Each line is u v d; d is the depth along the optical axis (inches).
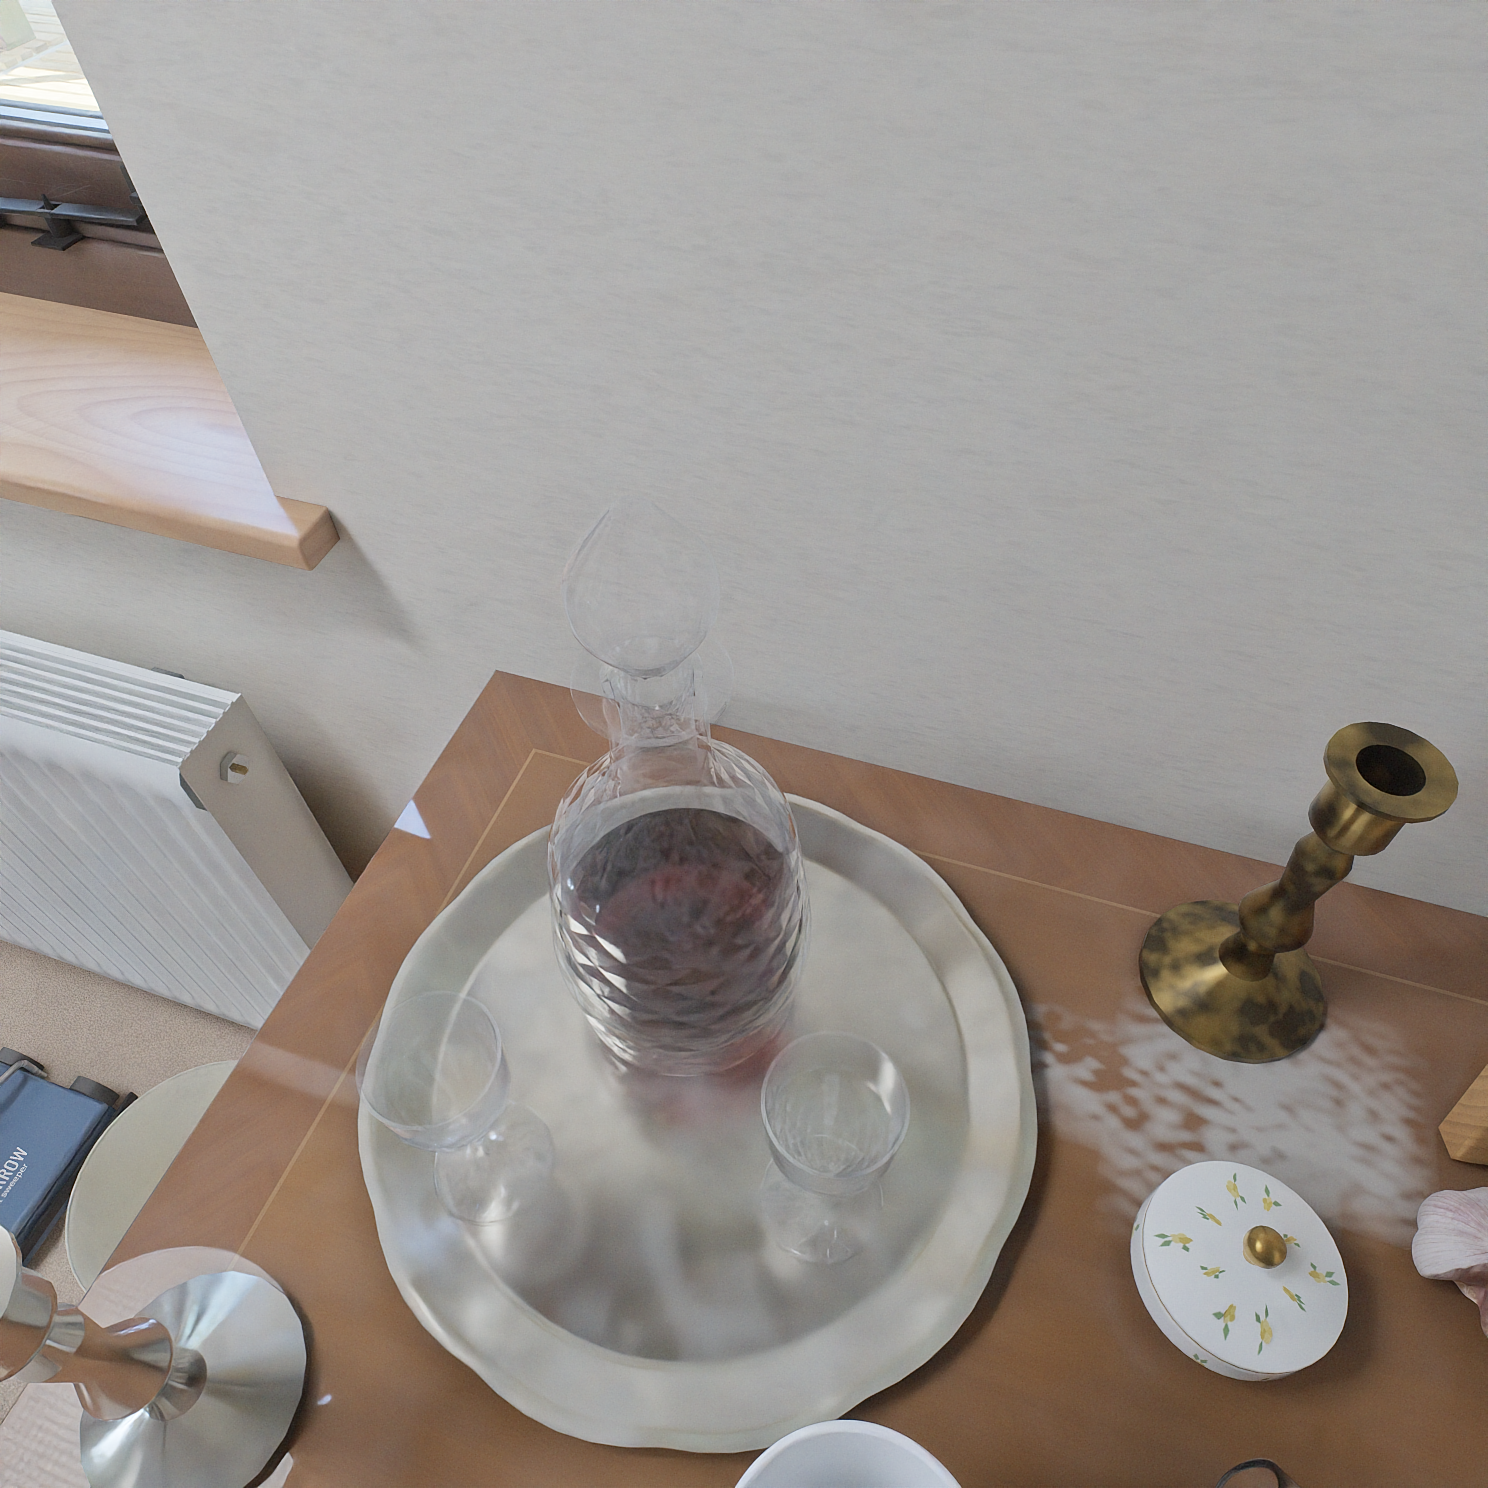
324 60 16.56
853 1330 16.24
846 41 13.98
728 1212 17.42
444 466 22.58
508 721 24.39
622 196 16.65
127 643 33.34
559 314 18.70
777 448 19.36
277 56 16.76
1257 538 17.54
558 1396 15.47
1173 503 17.56
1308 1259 15.36
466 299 19.11
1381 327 14.48
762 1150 18.04
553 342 19.20
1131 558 18.65
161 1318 16.24
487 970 20.29
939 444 18.17
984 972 19.64
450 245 18.36
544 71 15.57
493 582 25.02
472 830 22.47
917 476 18.82
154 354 29.27
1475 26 11.82
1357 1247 16.98
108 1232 40.54
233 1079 19.10
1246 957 18.64
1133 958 20.28
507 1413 15.75
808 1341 16.21
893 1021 19.48
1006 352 16.52
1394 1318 16.33
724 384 18.68
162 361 29.03
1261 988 18.92
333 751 34.32
